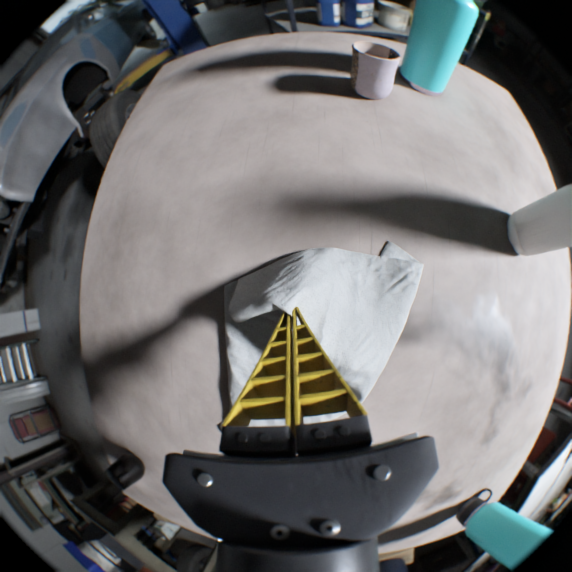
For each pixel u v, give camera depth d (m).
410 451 0.053
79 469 1.427
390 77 0.174
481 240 0.205
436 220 0.217
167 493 0.269
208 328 0.256
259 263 0.248
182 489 0.051
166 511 0.272
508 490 0.402
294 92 0.249
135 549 0.270
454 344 0.209
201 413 0.256
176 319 0.264
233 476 0.057
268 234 0.248
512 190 0.189
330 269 0.208
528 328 0.182
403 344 0.221
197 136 0.271
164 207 0.273
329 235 0.237
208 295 0.257
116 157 0.304
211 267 0.257
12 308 1.332
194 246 0.262
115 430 0.288
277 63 0.257
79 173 1.444
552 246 0.110
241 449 0.073
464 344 0.207
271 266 0.226
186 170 0.270
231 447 0.074
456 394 0.205
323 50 0.244
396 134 0.225
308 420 0.217
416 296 0.220
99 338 0.292
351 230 0.234
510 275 0.194
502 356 0.192
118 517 0.678
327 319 0.180
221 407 0.252
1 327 0.888
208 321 0.256
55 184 1.592
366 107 0.232
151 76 1.373
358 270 0.226
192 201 0.265
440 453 0.201
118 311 0.283
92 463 1.375
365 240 0.231
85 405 1.325
